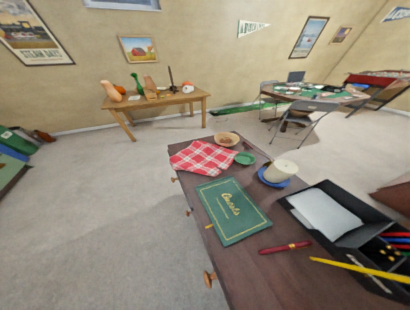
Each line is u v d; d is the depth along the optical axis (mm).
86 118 2088
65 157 1692
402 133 1968
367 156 1573
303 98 1422
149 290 726
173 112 2568
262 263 272
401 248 269
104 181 1357
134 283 750
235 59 2137
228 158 532
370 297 232
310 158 1568
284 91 1708
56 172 1478
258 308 225
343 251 249
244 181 443
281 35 2077
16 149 1620
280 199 363
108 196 1213
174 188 1267
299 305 226
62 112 1901
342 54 2848
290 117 1674
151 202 1154
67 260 841
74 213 1090
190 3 1456
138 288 734
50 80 1577
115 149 1808
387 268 212
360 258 226
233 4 1584
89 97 1864
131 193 1233
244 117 2571
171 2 1402
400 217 1005
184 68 1982
